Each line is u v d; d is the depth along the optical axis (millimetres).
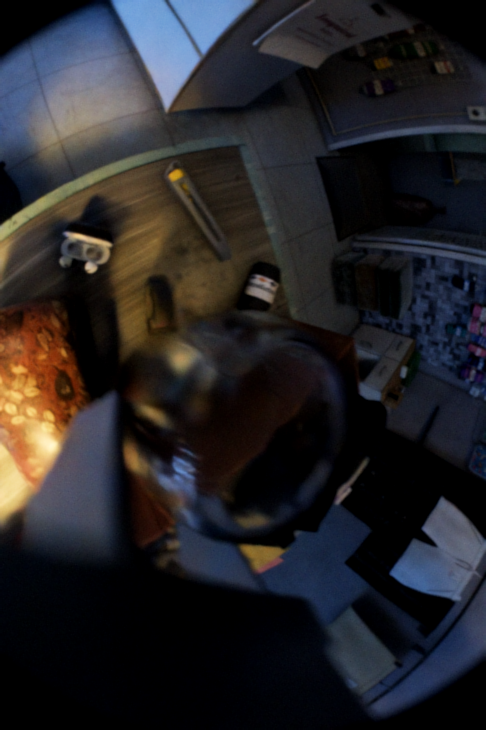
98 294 247
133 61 323
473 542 499
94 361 270
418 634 307
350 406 366
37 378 140
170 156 223
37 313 134
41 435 149
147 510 245
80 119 394
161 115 561
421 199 1384
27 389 135
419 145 2015
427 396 1432
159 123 579
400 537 807
